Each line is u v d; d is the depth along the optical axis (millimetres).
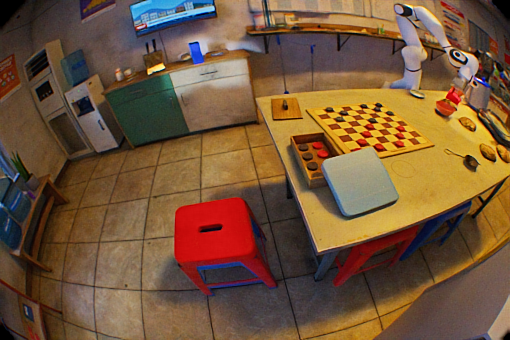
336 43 1902
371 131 698
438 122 740
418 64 880
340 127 728
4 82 714
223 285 897
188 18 1423
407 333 466
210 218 807
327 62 2087
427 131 695
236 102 1912
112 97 1604
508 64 1430
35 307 552
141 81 1569
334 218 486
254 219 975
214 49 1836
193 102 1837
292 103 887
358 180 496
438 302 508
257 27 1654
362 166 509
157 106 1792
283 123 793
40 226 1210
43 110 1502
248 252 693
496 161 524
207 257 688
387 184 489
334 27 1729
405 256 966
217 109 1936
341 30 1631
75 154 2079
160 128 1976
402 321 639
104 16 1190
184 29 1599
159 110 1828
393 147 628
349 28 1734
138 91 1633
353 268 808
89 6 984
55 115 1617
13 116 1053
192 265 704
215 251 704
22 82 1059
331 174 503
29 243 1140
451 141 640
